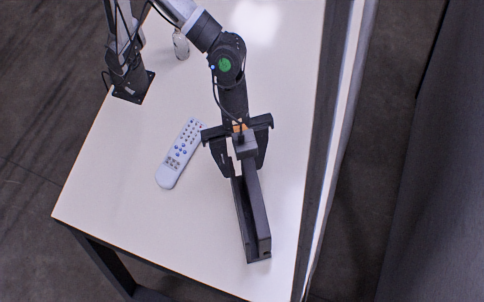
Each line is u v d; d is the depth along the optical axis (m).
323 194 1.113
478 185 0.748
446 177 1.037
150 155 1.176
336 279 1.815
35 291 1.835
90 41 2.371
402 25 2.329
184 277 1.063
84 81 2.265
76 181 1.154
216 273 1.046
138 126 1.213
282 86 1.244
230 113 0.969
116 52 1.064
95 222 1.107
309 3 1.363
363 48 0.662
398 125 2.087
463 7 1.315
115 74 1.201
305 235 0.672
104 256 1.322
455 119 1.091
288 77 1.255
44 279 1.856
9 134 2.160
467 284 0.663
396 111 2.118
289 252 1.059
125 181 1.149
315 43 1.300
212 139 0.999
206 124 1.206
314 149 0.494
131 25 1.094
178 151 1.154
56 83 2.271
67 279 1.854
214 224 1.094
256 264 1.051
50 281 1.852
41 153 2.107
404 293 1.174
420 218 1.248
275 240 1.072
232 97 0.949
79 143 2.120
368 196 1.953
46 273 1.867
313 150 0.496
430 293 0.888
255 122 1.006
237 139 0.937
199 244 1.075
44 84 2.273
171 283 1.837
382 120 2.101
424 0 2.399
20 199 2.013
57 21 2.448
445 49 1.530
